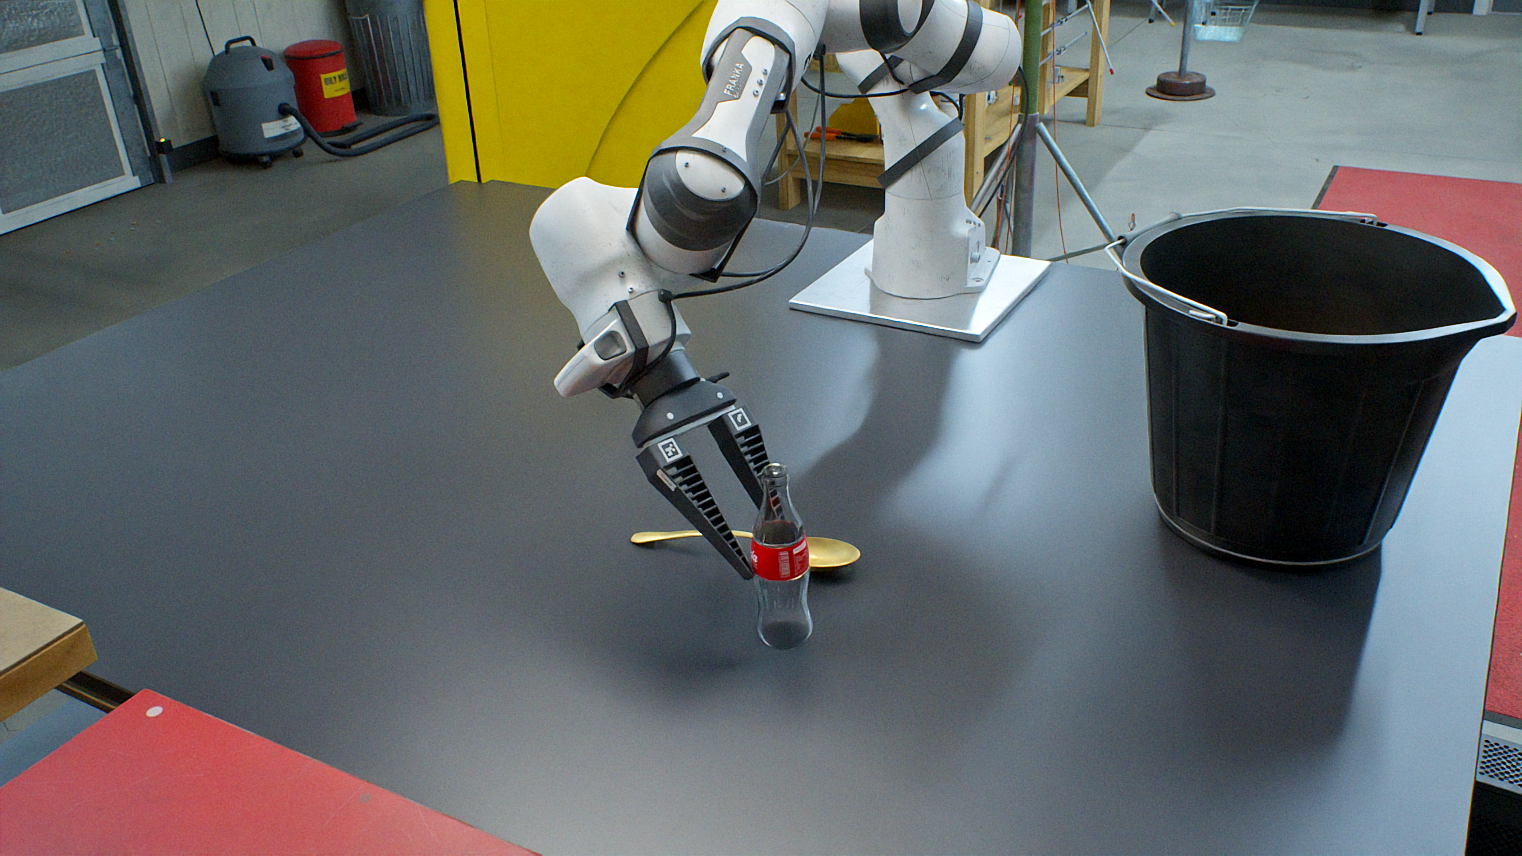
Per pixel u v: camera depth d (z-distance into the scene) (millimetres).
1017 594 1220
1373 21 6879
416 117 5830
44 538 1384
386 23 5730
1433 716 1049
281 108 5178
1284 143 4996
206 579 1301
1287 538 1202
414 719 1099
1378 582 1213
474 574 1288
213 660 1183
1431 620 1159
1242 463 1176
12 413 1657
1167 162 4844
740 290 1920
